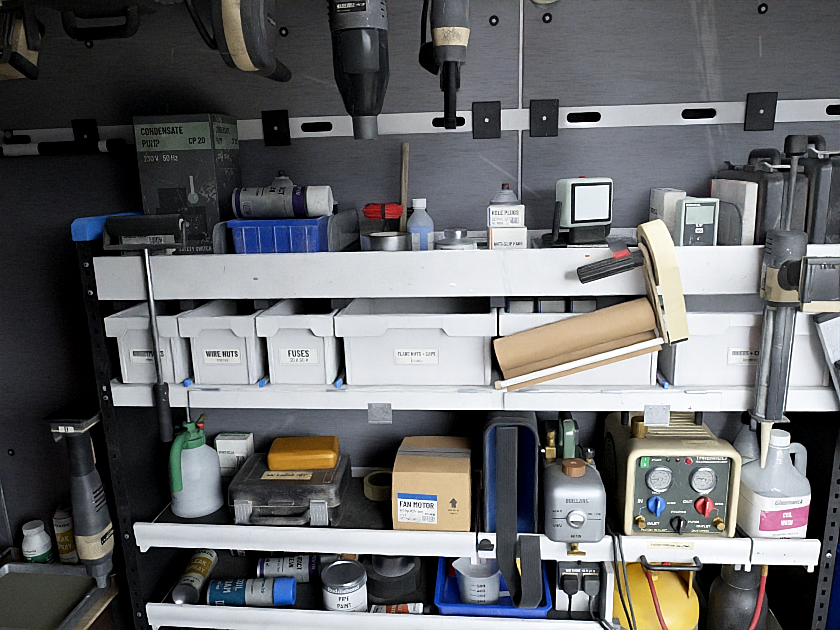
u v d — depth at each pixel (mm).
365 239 1352
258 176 1637
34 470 1940
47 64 1574
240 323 1361
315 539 1463
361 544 1454
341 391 1364
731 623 1547
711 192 1440
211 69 1548
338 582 1509
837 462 1306
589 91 1498
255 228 1350
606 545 1397
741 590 1543
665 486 1401
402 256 1297
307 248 1350
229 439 1743
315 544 1468
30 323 1831
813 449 1447
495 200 1384
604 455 1650
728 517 1395
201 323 1369
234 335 1386
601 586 1503
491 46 1471
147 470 1634
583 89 1497
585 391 1324
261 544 1482
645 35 1432
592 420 1733
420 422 1783
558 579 1517
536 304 1633
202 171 1438
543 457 1572
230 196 1521
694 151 1520
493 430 1685
